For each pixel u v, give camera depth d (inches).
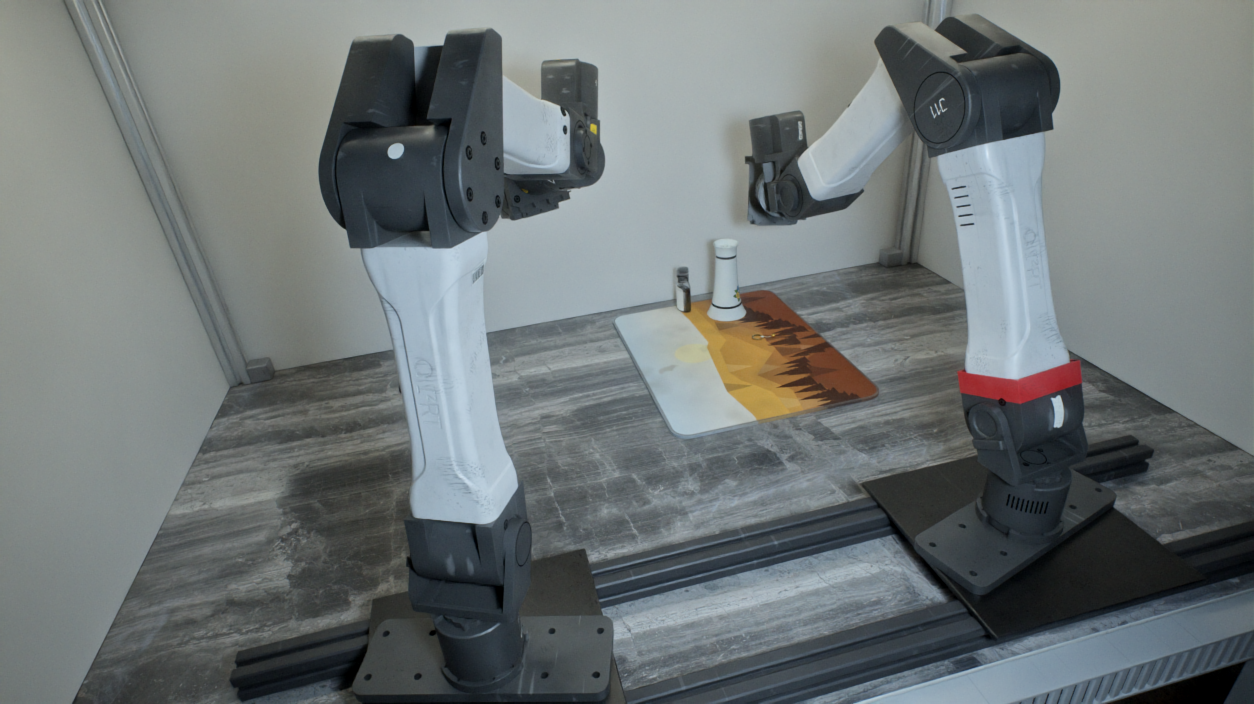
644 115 41.45
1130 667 21.93
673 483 30.97
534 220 42.79
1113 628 23.03
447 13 36.57
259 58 35.50
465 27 37.06
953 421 33.27
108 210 31.98
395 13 36.01
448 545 19.38
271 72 35.91
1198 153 29.42
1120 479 28.98
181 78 35.11
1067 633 22.93
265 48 35.37
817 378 37.25
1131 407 33.14
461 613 19.91
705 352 40.66
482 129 16.18
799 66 42.34
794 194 30.63
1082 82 34.12
